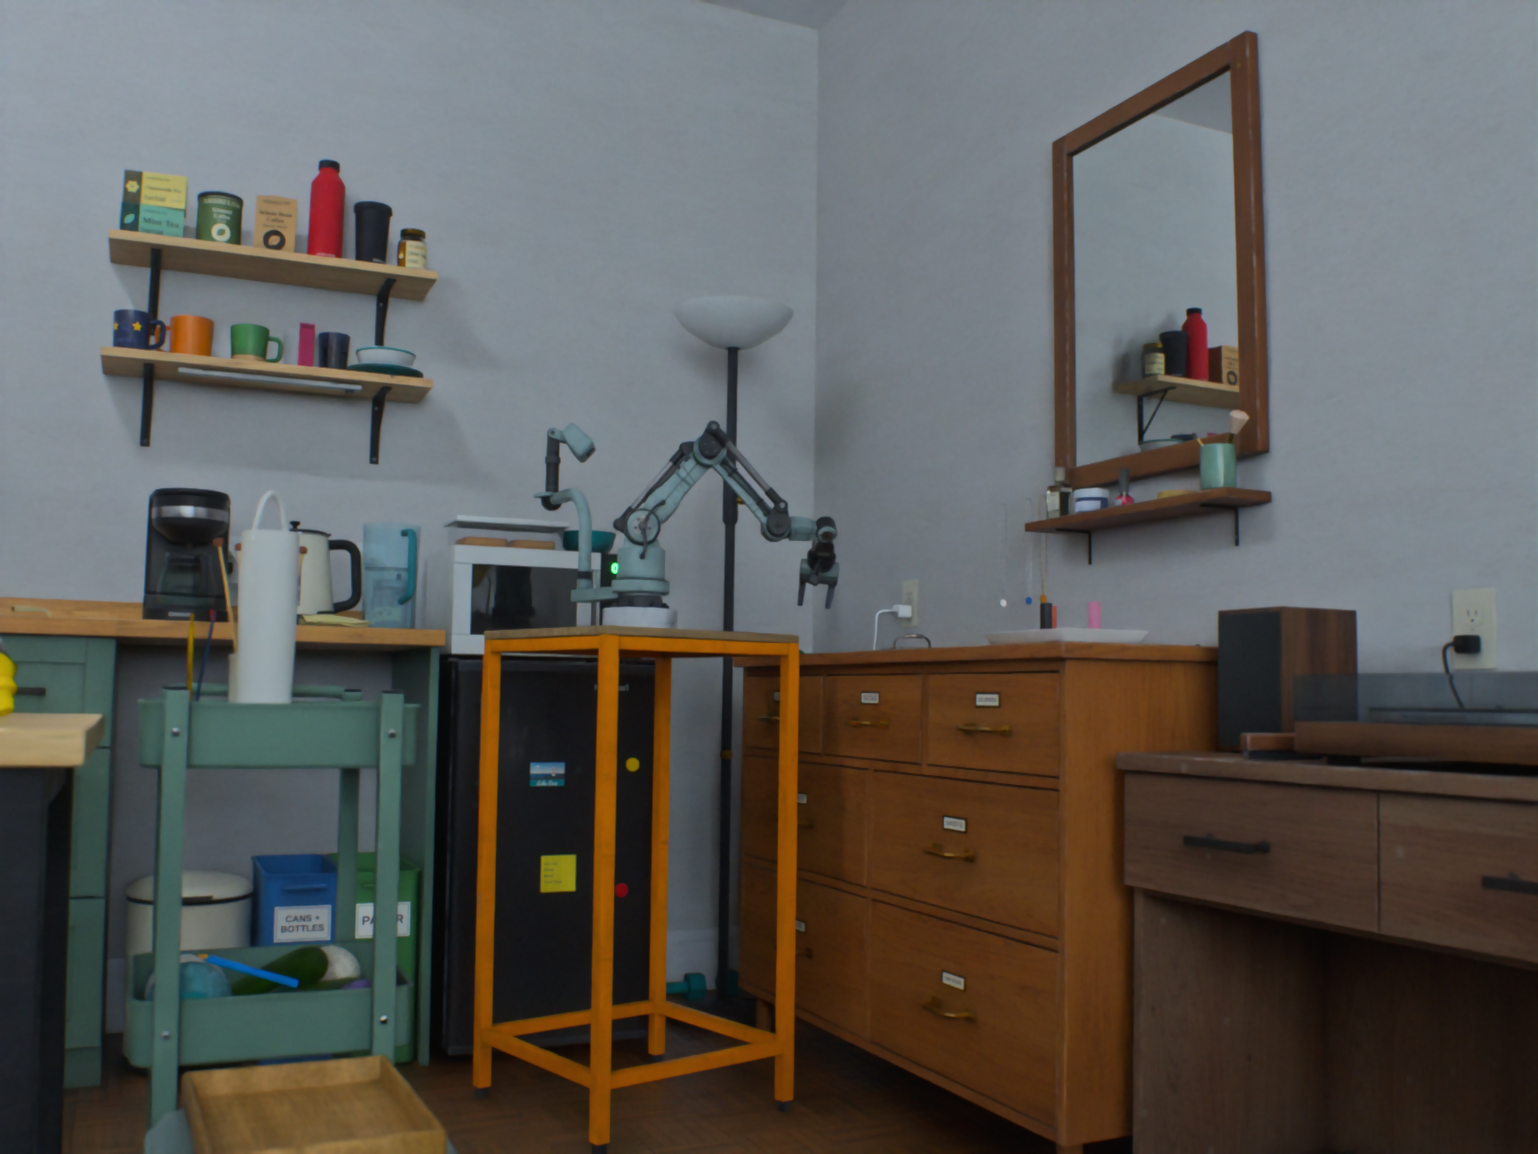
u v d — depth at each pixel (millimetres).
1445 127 1959
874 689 2500
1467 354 1914
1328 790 1609
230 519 3145
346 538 3255
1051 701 2016
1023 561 2882
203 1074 1313
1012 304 2961
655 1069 2323
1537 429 1808
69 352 3019
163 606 2785
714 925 3589
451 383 3388
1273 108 2276
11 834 1075
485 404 3422
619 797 2951
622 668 2972
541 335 3496
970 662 2219
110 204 3075
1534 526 1806
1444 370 1948
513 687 2868
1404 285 2019
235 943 2728
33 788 1084
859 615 3527
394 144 3365
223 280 3172
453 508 3370
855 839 2539
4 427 2953
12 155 2992
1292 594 2198
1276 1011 2023
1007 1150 2301
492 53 3488
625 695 2972
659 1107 2524
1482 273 1895
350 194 3311
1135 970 1932
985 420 3037
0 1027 1062
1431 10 1986
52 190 3024
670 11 3712
